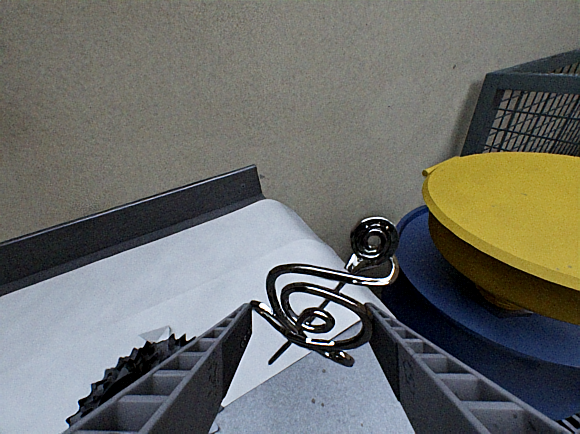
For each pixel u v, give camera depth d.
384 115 0.580
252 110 0.433
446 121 0.698
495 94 0.629
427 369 0.072
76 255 0.375
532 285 0.231
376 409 0.184
